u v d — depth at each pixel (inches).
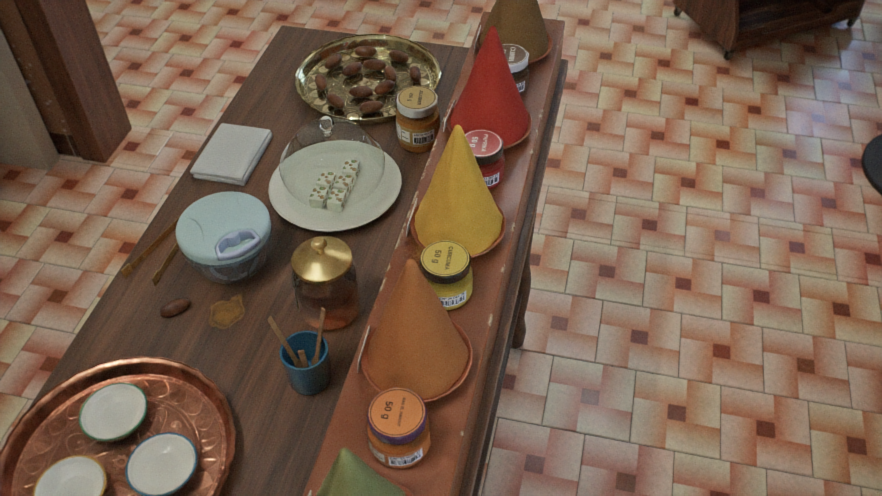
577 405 75.30
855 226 90.25
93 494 35.73
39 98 94.03
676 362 78.35
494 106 44.12
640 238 89.45
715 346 79.56
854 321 81.36
